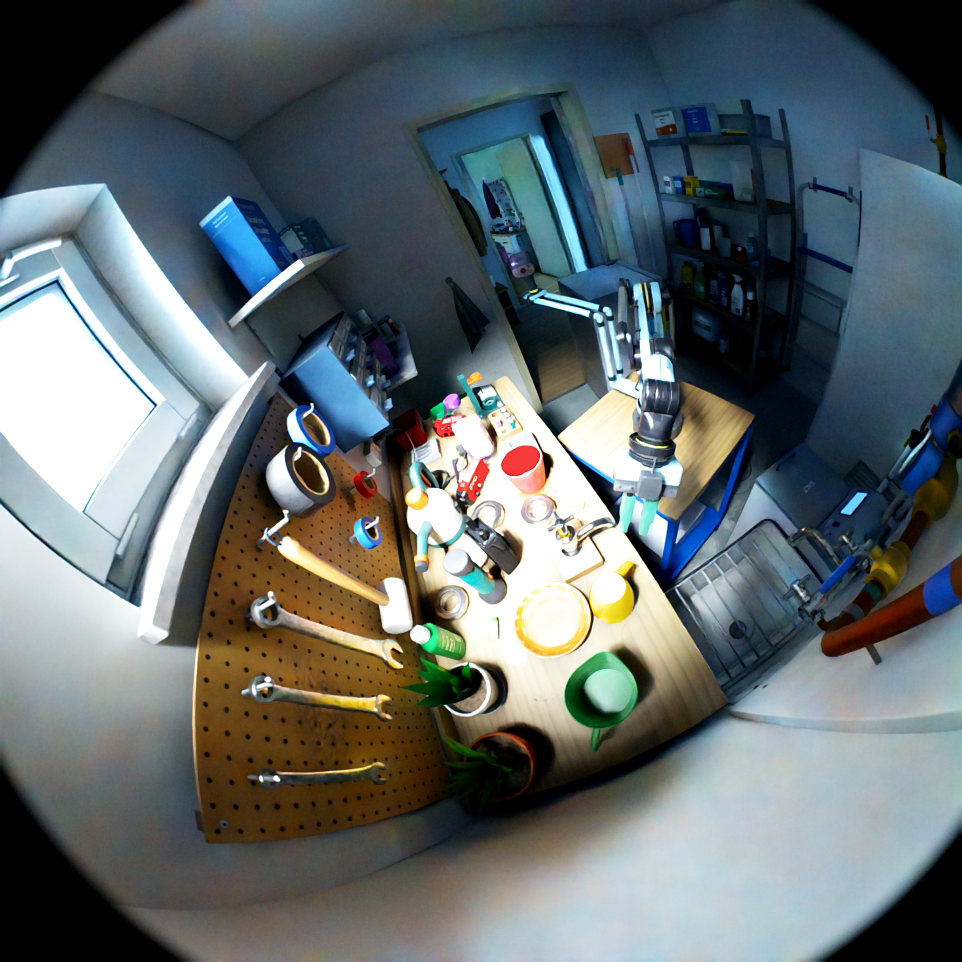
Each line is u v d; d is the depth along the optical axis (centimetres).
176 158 25.7
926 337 33.5
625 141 107.8
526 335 317.2
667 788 24.4
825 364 121.1
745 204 89.6
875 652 12.9
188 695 17.0
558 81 79.2
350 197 105.2
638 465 42.7
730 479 107.5
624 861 12.5
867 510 54.9
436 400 202.5
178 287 33.1
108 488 21.7
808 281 106.1
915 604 6.6
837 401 87.5
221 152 48.4
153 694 13.5
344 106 68.5
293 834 14.4
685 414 92.4
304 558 38.4
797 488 77.5
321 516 54.1
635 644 53.7
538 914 8.2
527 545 75.6
